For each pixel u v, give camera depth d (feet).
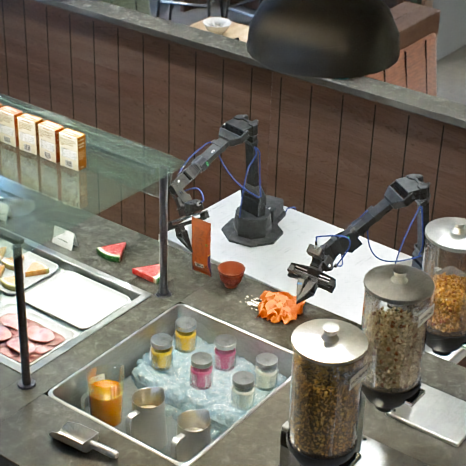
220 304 11.886
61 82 18.436
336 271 12.831
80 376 10.833
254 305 11.885
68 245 12.747
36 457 9.757
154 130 17.594
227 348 11.179
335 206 16.039
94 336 11.322
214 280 12.286
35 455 9.779
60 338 11.424
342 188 15.846
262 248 13.222
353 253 13.185
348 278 12.711
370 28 7.980
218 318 11.663
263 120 16.230
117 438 10.002
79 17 17.642
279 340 11.357
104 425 10.148
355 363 8.321
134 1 21.806
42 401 10.415
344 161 15.651
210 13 26.819
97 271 12.355
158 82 17.165
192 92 16.834
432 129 14.626
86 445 9.774
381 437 10.120
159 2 26.952
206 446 10.176
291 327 11.560
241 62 16.073
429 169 14.881
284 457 8.766
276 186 16.549
